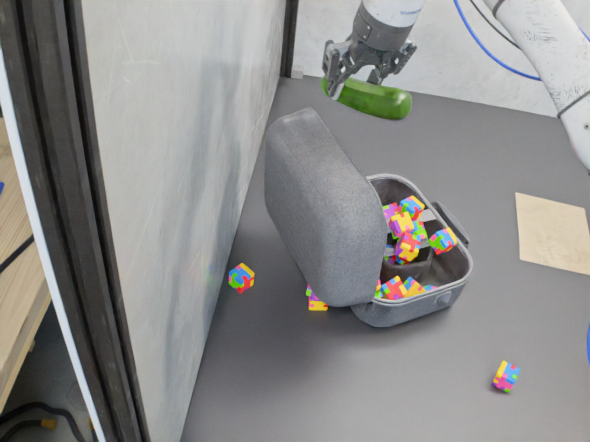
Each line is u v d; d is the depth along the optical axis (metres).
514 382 0.980
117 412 0.468
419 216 1.146
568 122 0.583
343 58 0.853
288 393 0.973
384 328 1.081
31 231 1.138
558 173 1.452
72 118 0.284
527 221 1.314
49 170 0.310
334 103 1.572
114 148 0.439
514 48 1.522
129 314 0.542
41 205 0.322
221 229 1.024
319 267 0.917
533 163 1.471
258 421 0.933
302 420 0.940
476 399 0.988
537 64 0.594
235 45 0.880
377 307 1.016
